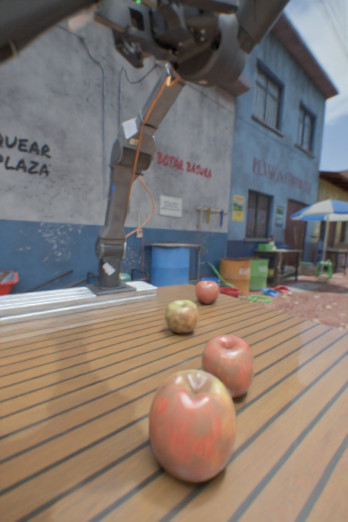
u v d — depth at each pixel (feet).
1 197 6.639
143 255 10.003
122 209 1.991
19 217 6.969
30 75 6.774
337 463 0.663
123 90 8.632
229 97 12.468
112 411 0.833
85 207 8.199
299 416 0.837
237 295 9.445
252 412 0.849
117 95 8.505
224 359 0.870
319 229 23.316
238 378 0.852
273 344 1.409
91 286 2.213
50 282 7.726
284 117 16.462
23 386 0.953
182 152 10.786
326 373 1.116
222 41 0.746
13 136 6.674
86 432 0.741
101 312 1.893
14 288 7.087
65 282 8.040
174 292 2.657
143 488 0.582
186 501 0.556
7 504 0.539
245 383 0.867
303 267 19.439
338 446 0.719
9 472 0.610
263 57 14.065
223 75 0.881
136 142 1.567
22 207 6.990
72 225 7.977
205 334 1.524
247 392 0.959
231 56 0.825
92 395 0.913
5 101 6.472
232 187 13.475
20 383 0.972
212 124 11.848
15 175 6.796
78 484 0.586
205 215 12.261
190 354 1.257
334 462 0.666
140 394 0.927
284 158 17.105
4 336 1.404
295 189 18.824
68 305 1.842
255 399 0.919
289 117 16.924
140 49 0.786
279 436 0.749
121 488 0.580
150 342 1.385
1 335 1.416
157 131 9.781
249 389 0.979
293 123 17.405
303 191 19.844
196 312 1.502
